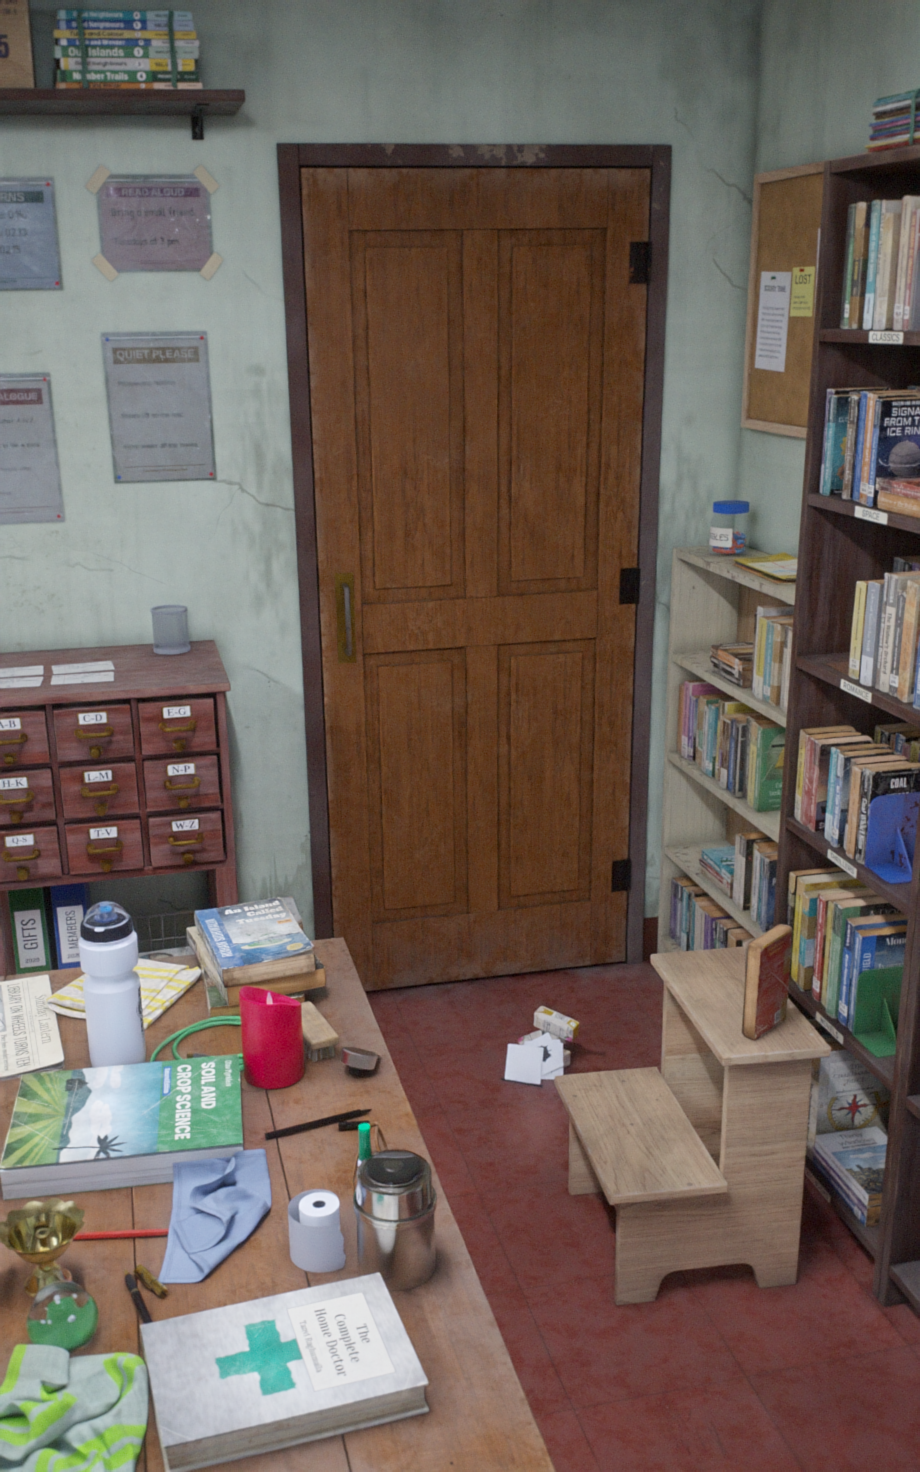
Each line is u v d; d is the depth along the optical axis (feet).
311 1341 4.412
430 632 11.162
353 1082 6.069
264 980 6.583
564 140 10.300
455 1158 9.710
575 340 10.739
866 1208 8.426
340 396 10.463
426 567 11.009
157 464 10.337
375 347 10.427
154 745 9.570
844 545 8.436
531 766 11.722
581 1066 10.844
